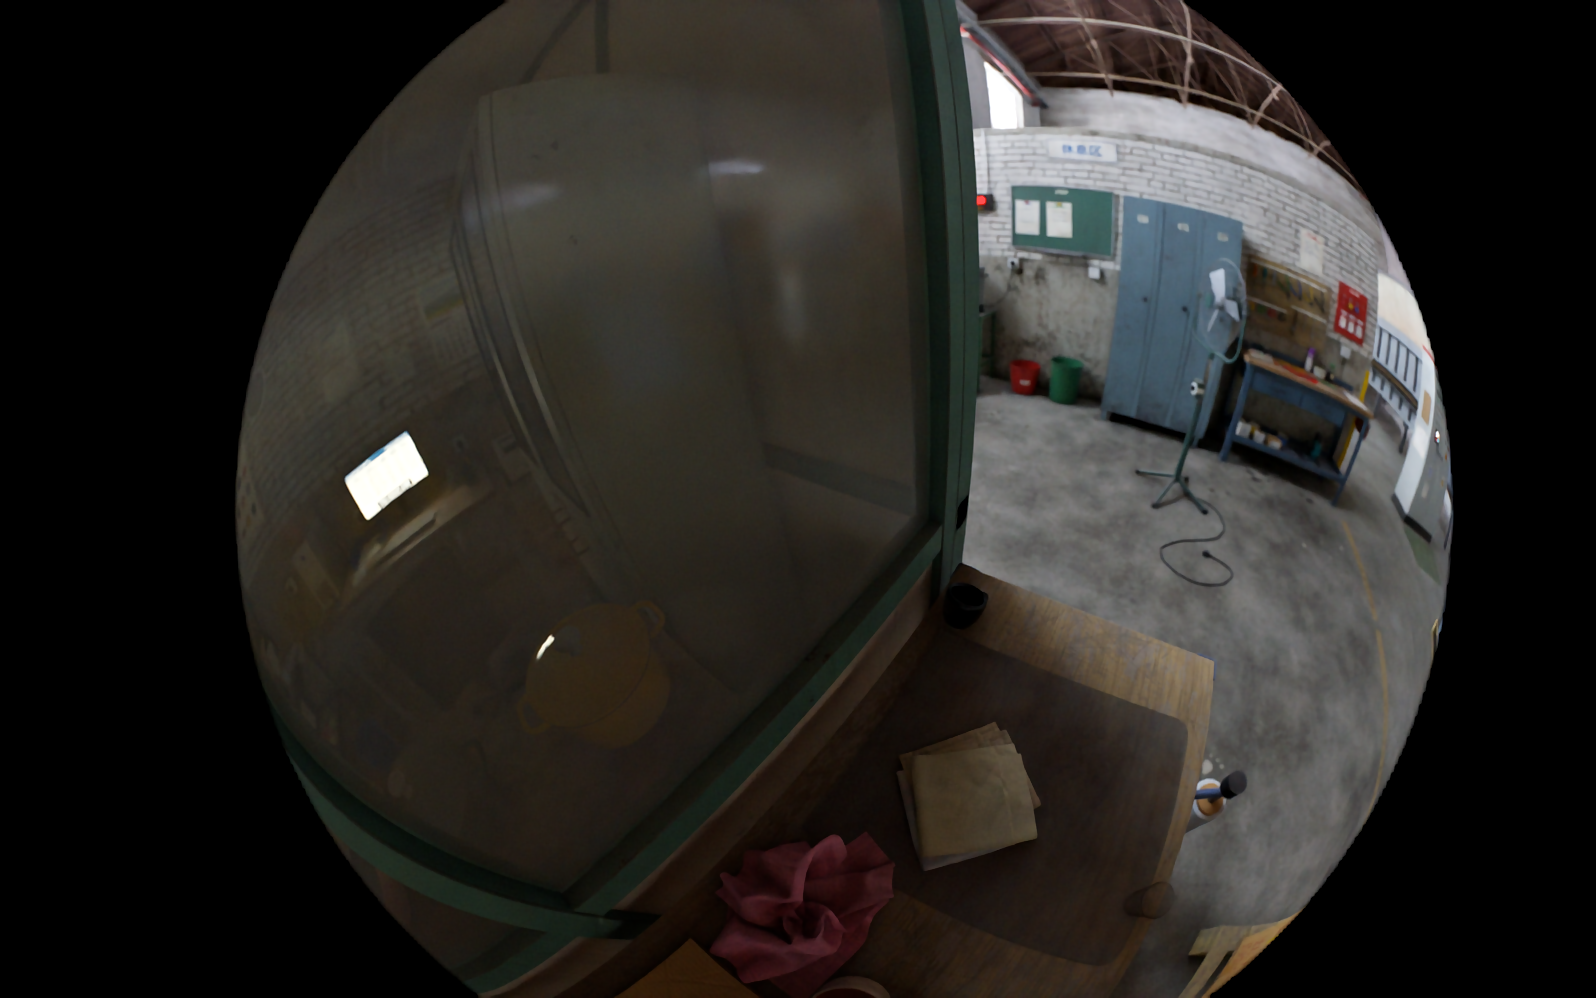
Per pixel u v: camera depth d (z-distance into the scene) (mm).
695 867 409
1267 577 1469
